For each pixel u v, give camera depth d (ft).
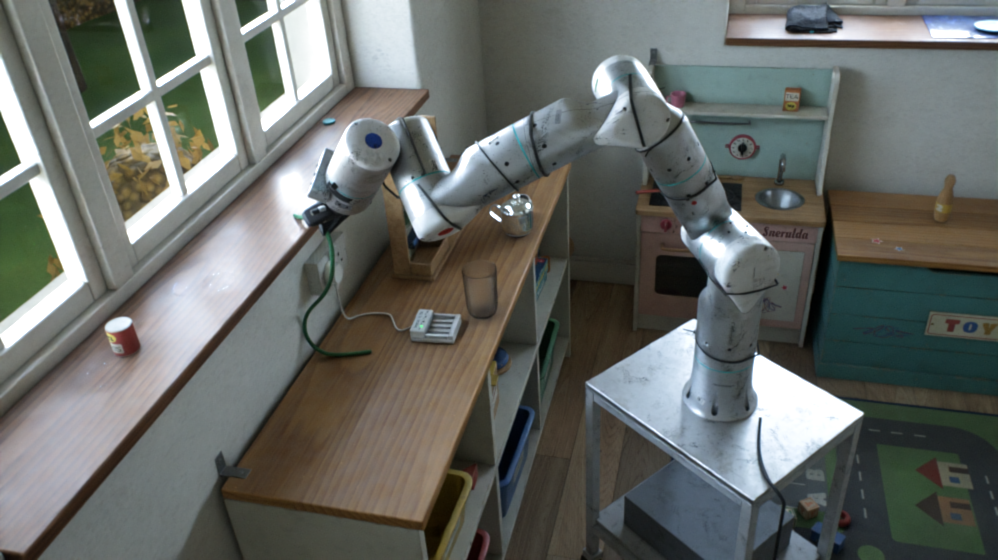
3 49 4.311
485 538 6.831
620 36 9.549
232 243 5.806
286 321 5.908
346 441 5.418
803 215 9.136
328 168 4.962
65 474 4.027
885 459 8.387
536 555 7.672
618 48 9.629
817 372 9.467
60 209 4.783
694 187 5.124
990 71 8.810
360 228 7.018
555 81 10.026
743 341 5.558
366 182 4.778
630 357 6.507
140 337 4.934
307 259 6.129
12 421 4.372
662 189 5.230
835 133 9.549
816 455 5.609
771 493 5.401
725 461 5.546
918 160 9.486
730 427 5.807
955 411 8.896
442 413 5.588
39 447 4.195
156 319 5.081
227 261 5.606
